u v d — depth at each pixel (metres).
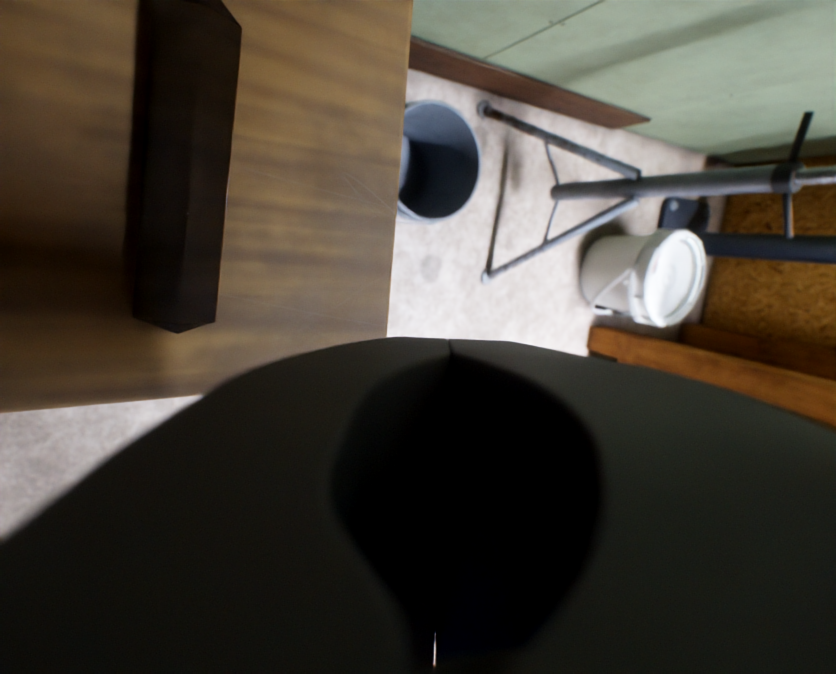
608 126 1.438
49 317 0.136
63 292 0.136
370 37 0.164
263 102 0.152
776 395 1.136
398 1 0.167
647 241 1.347
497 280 1.377
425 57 1.020
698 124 1.374
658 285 1.384
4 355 0.133
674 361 1.362
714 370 1.263
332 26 0.157
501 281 1.386
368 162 0.174
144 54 0.134
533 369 0.056
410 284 1.230
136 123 0.136
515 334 1.463
